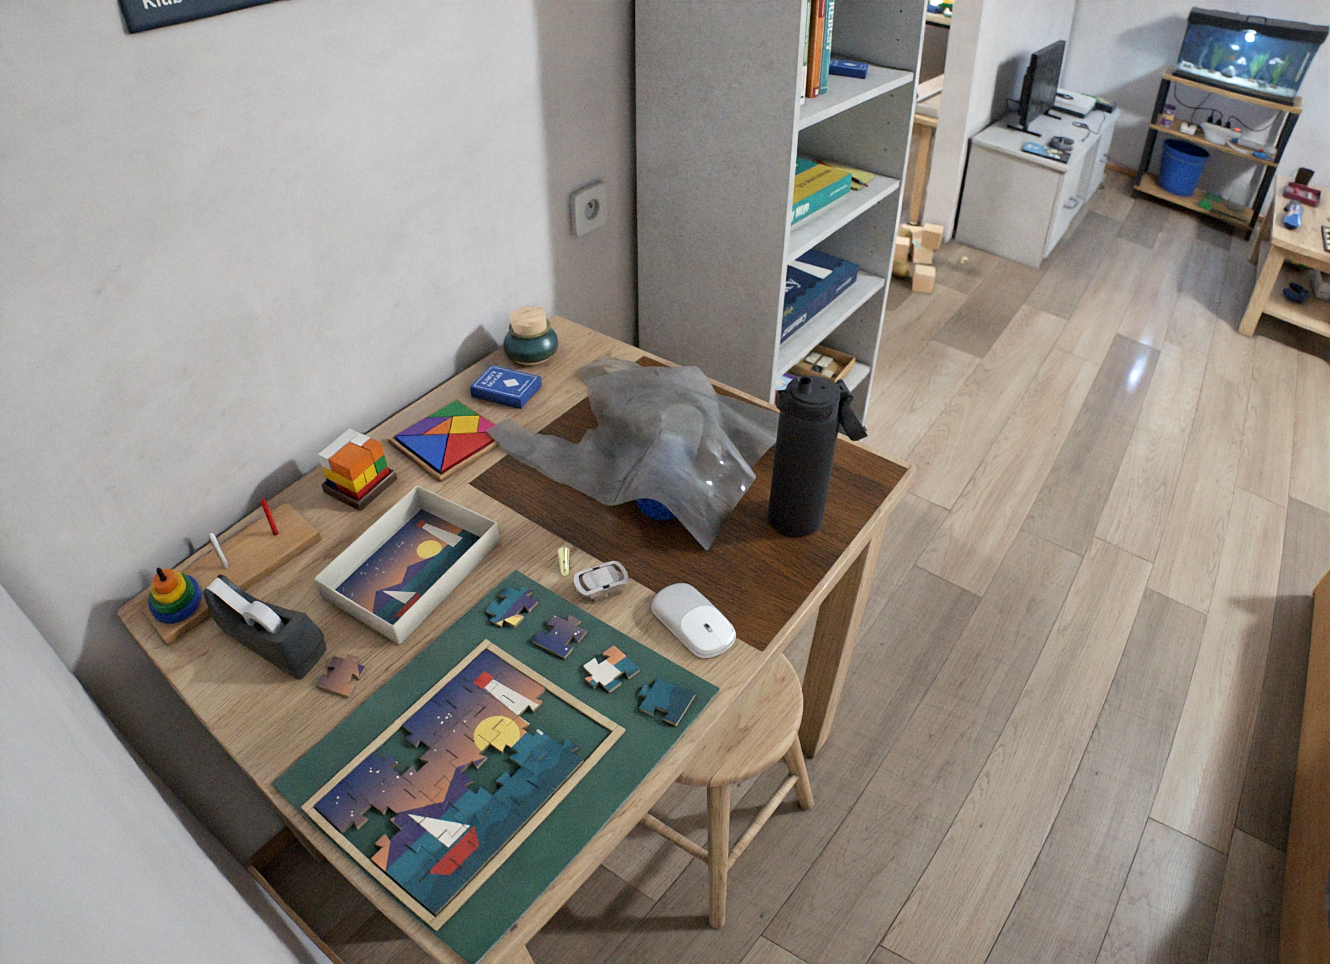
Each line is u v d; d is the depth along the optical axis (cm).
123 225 80.7
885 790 157.8
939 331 288.6
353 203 107.5
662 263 161.6
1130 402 259.0
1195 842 142.5
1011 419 250.5
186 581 95.9
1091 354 280.7
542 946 132.9
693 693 89.4
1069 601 194.5
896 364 272.0
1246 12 349.4
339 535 108.1
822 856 147.2
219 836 128.8
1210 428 249.0
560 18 122.6
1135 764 158.1
